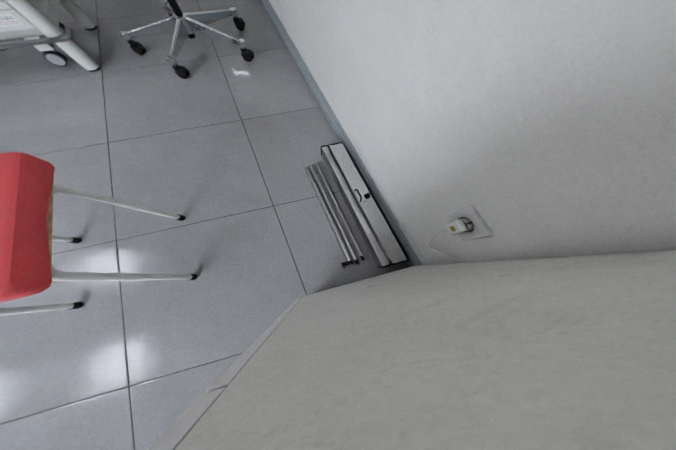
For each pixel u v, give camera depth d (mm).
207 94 1082
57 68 1120
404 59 431
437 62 363
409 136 514
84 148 945
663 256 177
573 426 60
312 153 968
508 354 100
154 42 1217
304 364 148
